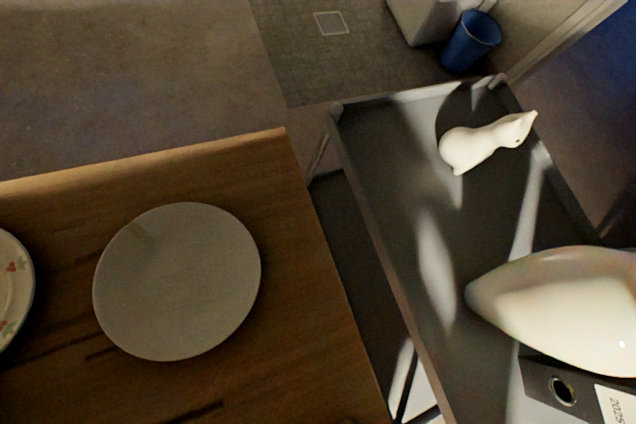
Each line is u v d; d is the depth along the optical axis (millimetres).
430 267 450
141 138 1276
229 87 1453
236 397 302
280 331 331
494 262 477
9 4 1347
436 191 498
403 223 465
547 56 1520
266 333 327
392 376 713
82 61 1333
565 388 433
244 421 297
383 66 1722
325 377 326
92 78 1317
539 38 1525
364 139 501
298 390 316
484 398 404
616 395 310
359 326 734
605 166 1850
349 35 1745
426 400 712
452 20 1702
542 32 1504
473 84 593
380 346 730
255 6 1662
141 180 352
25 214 315
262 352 321
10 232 307
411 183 492
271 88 1504
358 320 739
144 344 286
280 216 375
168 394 291
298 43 1641
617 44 2346
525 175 553
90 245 319
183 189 360
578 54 2186
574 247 298
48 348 283
